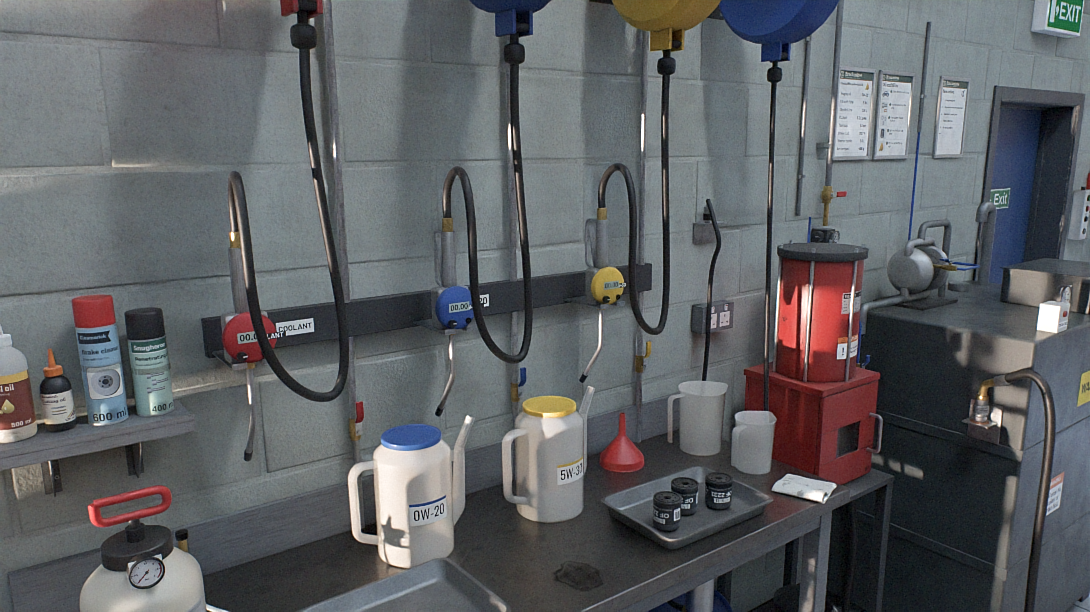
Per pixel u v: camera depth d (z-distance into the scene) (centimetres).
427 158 179.4
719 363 255.6
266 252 160.9
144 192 145.5
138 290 147.8
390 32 169.1
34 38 131.7
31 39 131.5
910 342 268.3
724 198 243.2
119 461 150.7
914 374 268.7
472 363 196.5
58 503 145.5
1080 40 380.5
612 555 168.6
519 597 153.0
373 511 183.4
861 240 293.7
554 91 197.6
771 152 215.0
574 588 156.0
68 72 135.3
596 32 202.4
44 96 133.8
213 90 149.7
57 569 144.9
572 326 214.6
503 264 197.1
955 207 333.5
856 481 247.6
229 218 142.4
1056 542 274.8
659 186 225.5
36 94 133.1
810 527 198.3
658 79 218.5
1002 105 368.8
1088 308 271.8
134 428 136.5
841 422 235.8
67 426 137.1
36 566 143.3
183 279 152.2
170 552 121.8
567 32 197.0
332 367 174.1
